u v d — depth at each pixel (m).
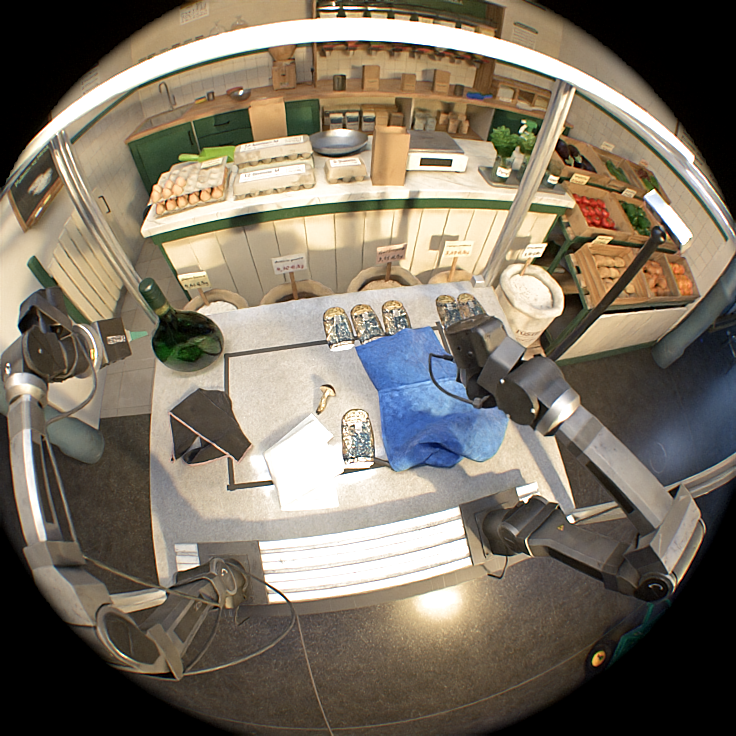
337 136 1.271
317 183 1.109
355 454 0.650
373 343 0.766
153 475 0.601
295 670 1.004
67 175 0.330
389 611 1.186
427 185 1.129
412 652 1.074
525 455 0.654
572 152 1.290
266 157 1.027
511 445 0.666
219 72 1.822
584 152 1.389
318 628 1.132
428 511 0.599
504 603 1.182
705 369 1.870
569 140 1.341
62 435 1.145
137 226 2.142
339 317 0.809
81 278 1.358
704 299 1.315
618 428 1.622
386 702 0.913
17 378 0.171
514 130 2.261
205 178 1.022
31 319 0.224
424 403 0.673
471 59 1.892
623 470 0.220
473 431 0.635
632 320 1.445
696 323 1.411
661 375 1.819
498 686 0.915
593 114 1.805
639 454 1.531
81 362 0.297
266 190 1.044
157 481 0.596
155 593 0.422
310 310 0.821
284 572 0.504
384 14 1.417
